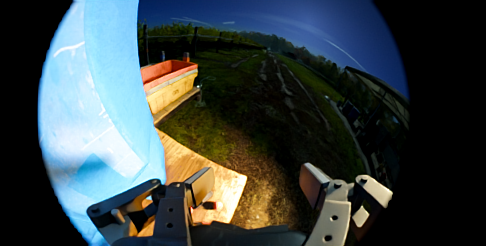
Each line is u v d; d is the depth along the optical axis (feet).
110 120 0.368
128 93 0.570
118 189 0.423
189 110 5.397
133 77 0.646
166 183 1.237
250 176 3.241
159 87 2.028
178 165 1.515
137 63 0.698
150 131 1.022
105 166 0.338
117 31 0.287
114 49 0.318
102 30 0.164
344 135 5.779
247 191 2.831
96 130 0.282
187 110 5.433
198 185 0.220
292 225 1.733
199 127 4.671
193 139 4.121
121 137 0.463
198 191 0.215
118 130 0.434
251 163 3.667
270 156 3.987
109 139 0.374
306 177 0.183
